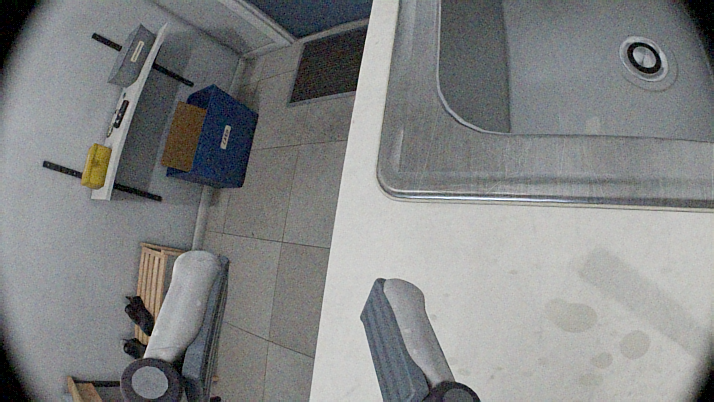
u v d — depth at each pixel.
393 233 0.228
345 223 0.249
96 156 1.096
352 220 0.246
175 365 0.051
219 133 1.561
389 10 0.276
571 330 0.156
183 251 1.675
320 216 1.419
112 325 1.307
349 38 1.575
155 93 1.500
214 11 1.509
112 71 1.215
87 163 1.089
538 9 0.452
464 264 0.199
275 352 1.389
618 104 0.366
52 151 1.041
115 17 1.198
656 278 0.135
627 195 0.151
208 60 1.764
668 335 0.122
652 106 0.336
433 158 0.222
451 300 0.198
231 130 1.628
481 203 0.201
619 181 0.156
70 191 1.140
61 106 1.051
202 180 1.603
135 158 1.443
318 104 1.573
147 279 1.408
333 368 0.227
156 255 1.371
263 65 1.908
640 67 0.349
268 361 1.399
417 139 0.231
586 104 0.393
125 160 1.394
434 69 0.237
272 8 1.524
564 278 0.166
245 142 1.718
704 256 0.119
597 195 0.162
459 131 0.217
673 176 0.137
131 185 1.433
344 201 0.254
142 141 1.469
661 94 0.328
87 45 1.104
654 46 0.335
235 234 1.677
